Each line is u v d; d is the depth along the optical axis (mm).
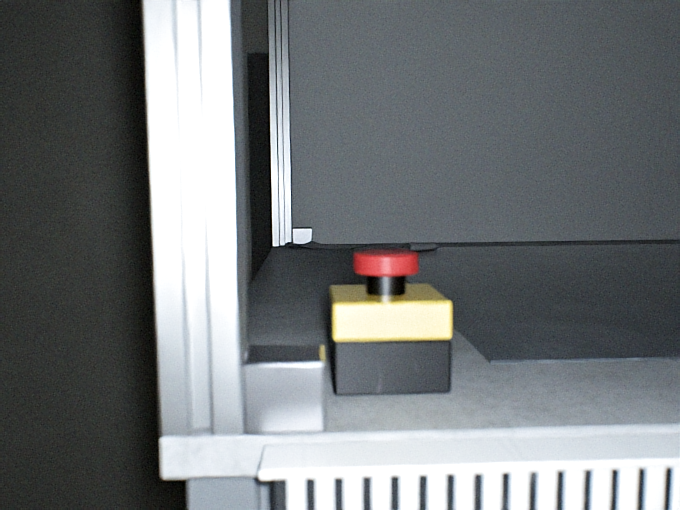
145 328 1343
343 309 360
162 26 285
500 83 1289
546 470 284
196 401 314
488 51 1281
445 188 1307
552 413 336
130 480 1377
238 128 316
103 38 1275
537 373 407
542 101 1298
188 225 304
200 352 311
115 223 1316
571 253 1074
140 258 1326
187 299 303
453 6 1268
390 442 307
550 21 1281
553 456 290
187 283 304
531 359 430
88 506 1379
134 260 1326
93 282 1327
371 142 1290
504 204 1317
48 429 1356
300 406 309
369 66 1273
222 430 307
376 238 1312
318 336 511
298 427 310
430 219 1313
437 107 1289
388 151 1294
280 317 586
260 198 1325
